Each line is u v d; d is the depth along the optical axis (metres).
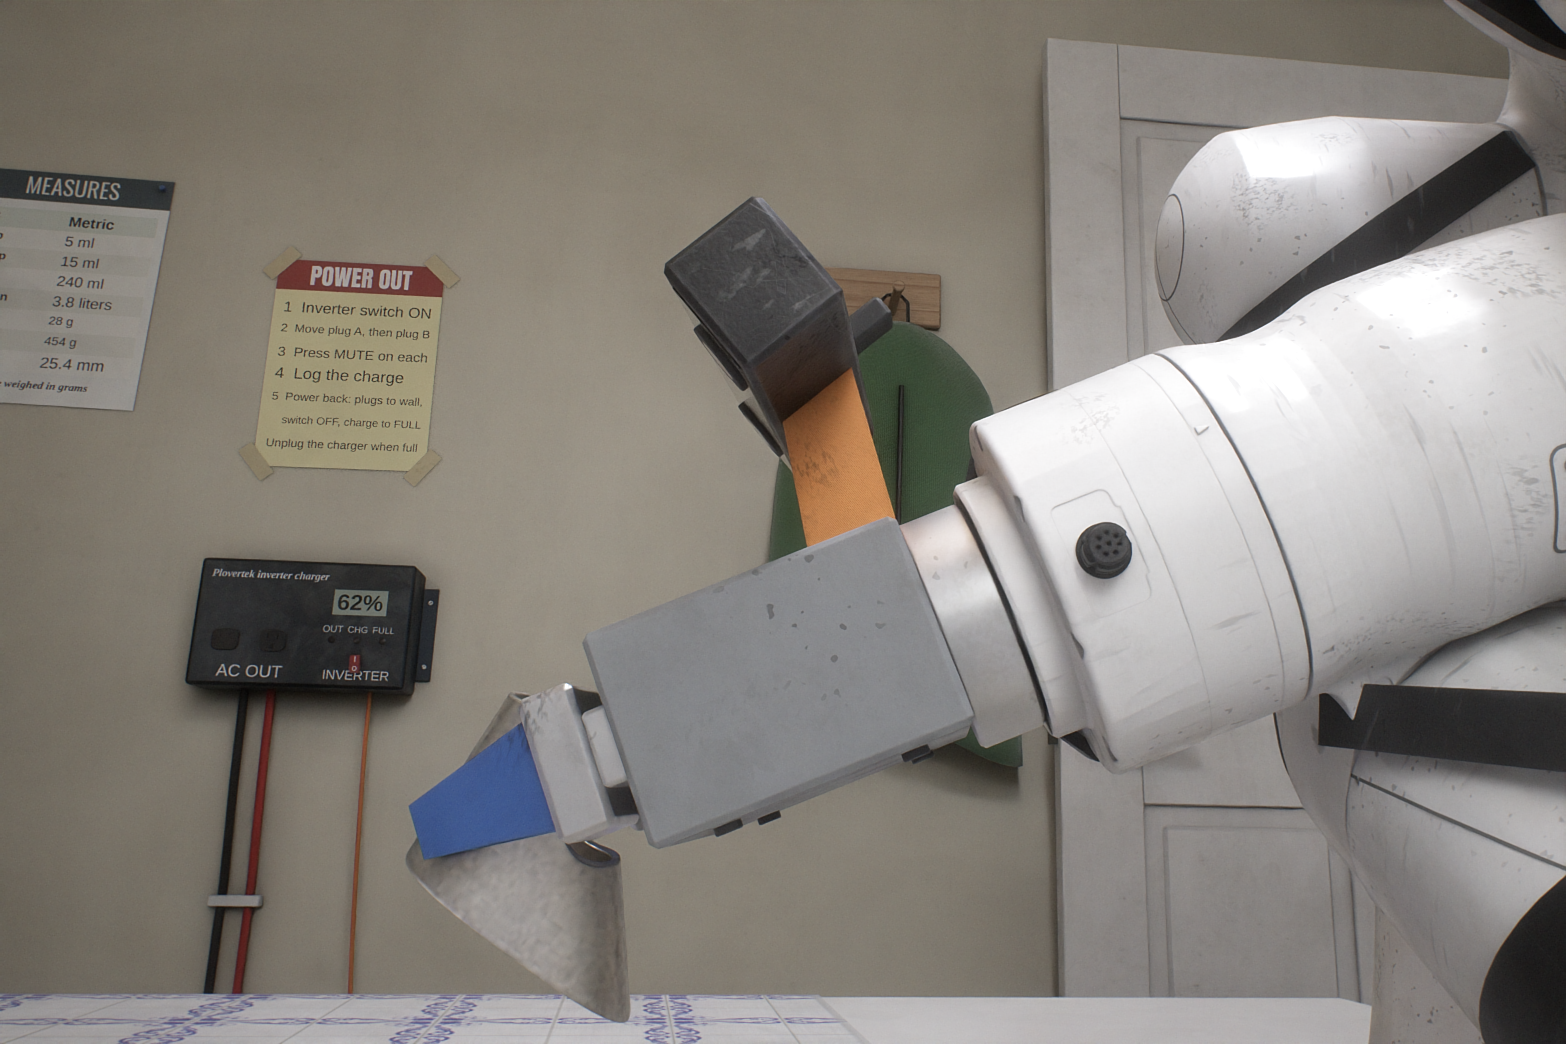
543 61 2.270
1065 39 2.249
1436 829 0.304
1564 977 0.258
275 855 1.895
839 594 0.288
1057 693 0.306
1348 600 0.298
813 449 0.331
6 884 1.842
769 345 0.287
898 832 2.012
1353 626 0.302
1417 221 0.516
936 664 0.283
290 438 2.048
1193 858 1.921
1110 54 2.251
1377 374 0.302
